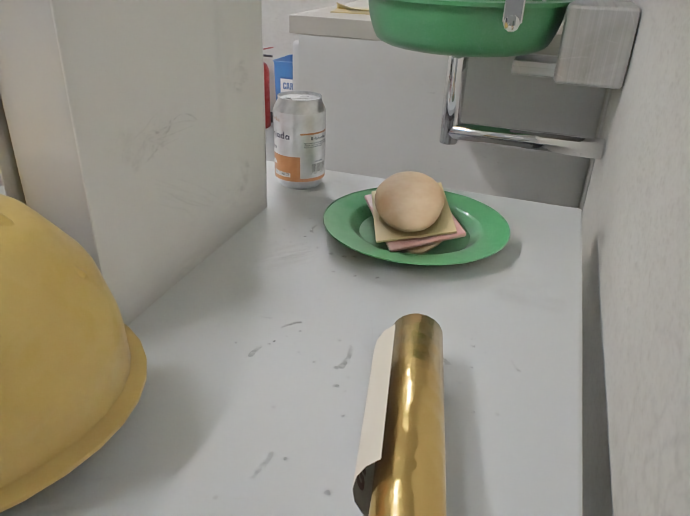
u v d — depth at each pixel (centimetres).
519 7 70.0
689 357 28.0
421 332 40.0
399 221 57.5
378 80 114.2
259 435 37.3
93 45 38.5
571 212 71.6
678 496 25.8
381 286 54.4
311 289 53.5
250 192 64.9
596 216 79.5
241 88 58.7
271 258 58.5
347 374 42.9
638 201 49.9
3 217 31.6
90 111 39.3
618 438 39.7
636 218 49.3
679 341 30.2
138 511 32.0
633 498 33.0
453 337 47.5
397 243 57.6
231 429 37.7
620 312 48.1
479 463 35.8
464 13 73.2
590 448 49.5
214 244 59.0
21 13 36.7
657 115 49.0
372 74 114.1
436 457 30.8
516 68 84.0
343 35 112.6
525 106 106.9
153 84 45.2
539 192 112.7
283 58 342.0
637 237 47.2
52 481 30.5
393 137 118.1
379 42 111.0
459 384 42.3
